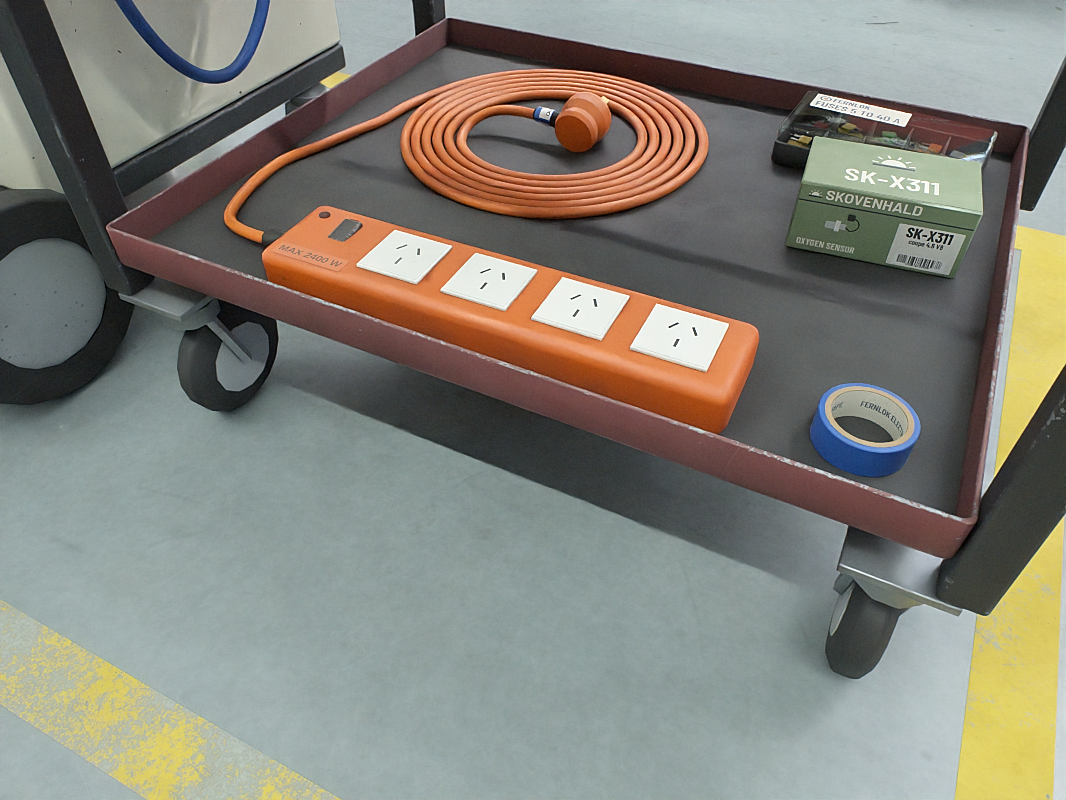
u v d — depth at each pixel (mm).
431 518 597
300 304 481
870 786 460
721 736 481
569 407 428
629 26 1321
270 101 840
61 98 477
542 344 433
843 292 517
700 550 577
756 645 523
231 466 634
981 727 484
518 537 585
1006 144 648
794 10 1375
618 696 499
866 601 448
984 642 525
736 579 559
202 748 475
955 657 517
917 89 1144
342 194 605
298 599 548
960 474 407
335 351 734
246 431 661
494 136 673
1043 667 512
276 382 704
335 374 711
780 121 693
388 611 541
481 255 482
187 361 611
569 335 433
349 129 665
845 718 489
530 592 552
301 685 504
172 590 553
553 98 723
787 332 488
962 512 378
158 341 744
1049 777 463
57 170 510
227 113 793
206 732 482
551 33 1298
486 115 666
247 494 614
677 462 416
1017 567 358
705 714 490
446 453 644
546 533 588
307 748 476
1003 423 668
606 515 599
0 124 615
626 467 633
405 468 633
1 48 457
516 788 459
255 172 629
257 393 694
